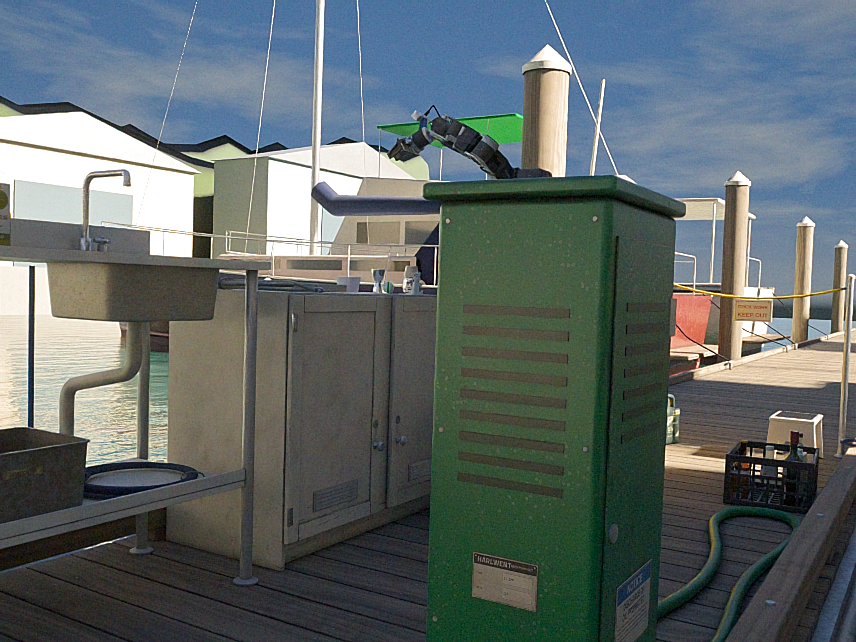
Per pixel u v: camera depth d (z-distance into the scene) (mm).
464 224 1182
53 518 1771
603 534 1113
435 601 1223
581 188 1074
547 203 1116
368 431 2703
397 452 2844
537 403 1129
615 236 1091
